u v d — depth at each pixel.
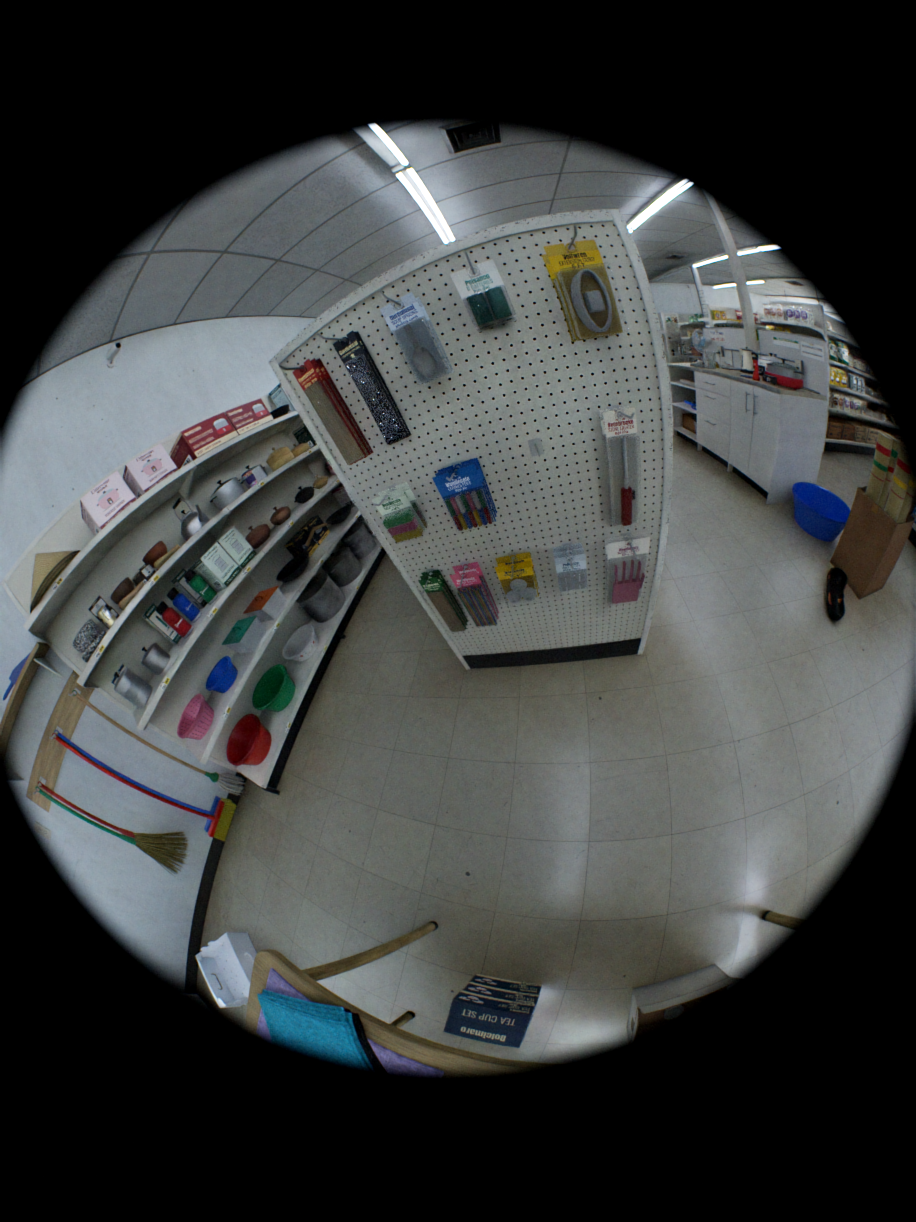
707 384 1.340
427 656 1.579
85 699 0.537
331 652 1.920
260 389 1.742
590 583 0.843
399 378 0.501
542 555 0.803
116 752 0.644
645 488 0.572
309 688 1.675
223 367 1.348
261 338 1.626
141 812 0.631
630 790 0.722
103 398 0.536
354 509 2.507
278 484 1.942
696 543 1.299
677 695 0.864
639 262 0.197
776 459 0.929
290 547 1.961
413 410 0.556
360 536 2.445
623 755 0.822
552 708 1.083
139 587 0.798
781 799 0.360
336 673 1.781
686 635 1.004
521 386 0.476
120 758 0.654
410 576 0.977
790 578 0.818
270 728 1.427
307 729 1.511
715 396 1.315
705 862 0.401
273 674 1.654
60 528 0.462
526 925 0.505
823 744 0.340
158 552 0.940
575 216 0.158
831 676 0.444
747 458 1.238
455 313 0.379
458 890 0.674
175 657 0.922
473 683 1.334
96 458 0.624
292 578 1.778
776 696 0.601
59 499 0.442
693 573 1.186
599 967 0.285
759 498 1.238
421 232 1.201
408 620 1.876
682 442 2.176
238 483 1.359
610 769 0.809
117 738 0.679
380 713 1.412
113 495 0.639
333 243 0.975
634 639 1.002
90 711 0.572
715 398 1.324
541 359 0.423
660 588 1.233
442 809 0.941
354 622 2.123
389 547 0.882
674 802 0.611
